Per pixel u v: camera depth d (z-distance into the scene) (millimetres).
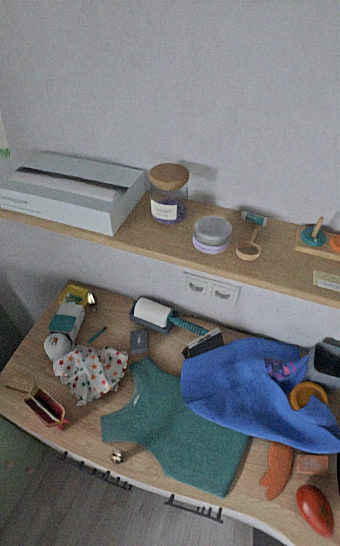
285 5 330
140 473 613
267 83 402
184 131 506
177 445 650
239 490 583
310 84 377
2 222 899
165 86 459
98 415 701
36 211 545
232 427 667
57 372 751
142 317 852
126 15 386
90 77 481
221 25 359
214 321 883
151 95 477
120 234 525
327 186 485
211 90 440
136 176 563
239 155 503
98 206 496
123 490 1288
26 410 695
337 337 746
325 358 773
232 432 671
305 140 445
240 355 795
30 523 1188
